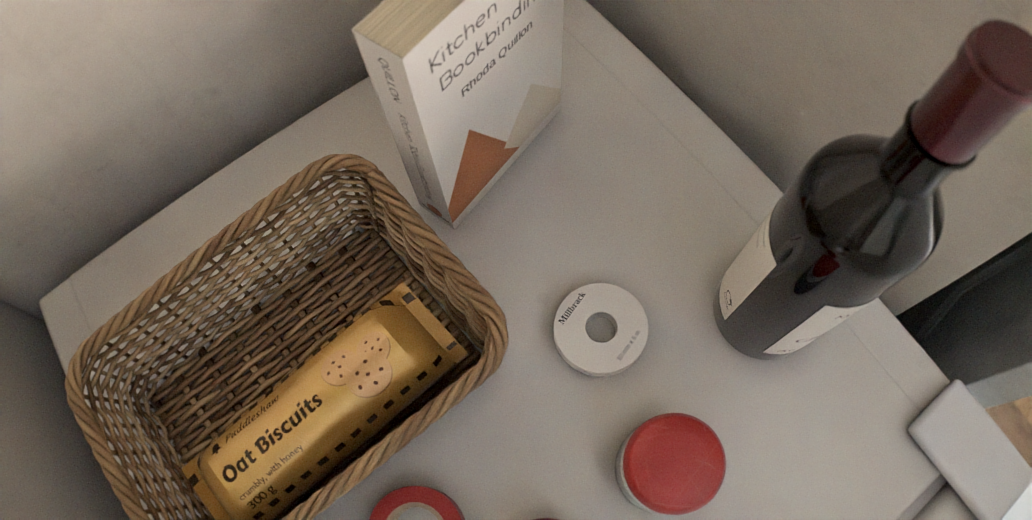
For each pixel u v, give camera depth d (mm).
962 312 885
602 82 537
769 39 471
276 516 378
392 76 325
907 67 374
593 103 529
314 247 469
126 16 394
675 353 453
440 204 459
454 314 445
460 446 432
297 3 488
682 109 526
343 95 538
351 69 593
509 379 449
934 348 860
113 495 493
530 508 417
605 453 429
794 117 503
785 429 431
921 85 372
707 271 475
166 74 457
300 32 515
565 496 419
